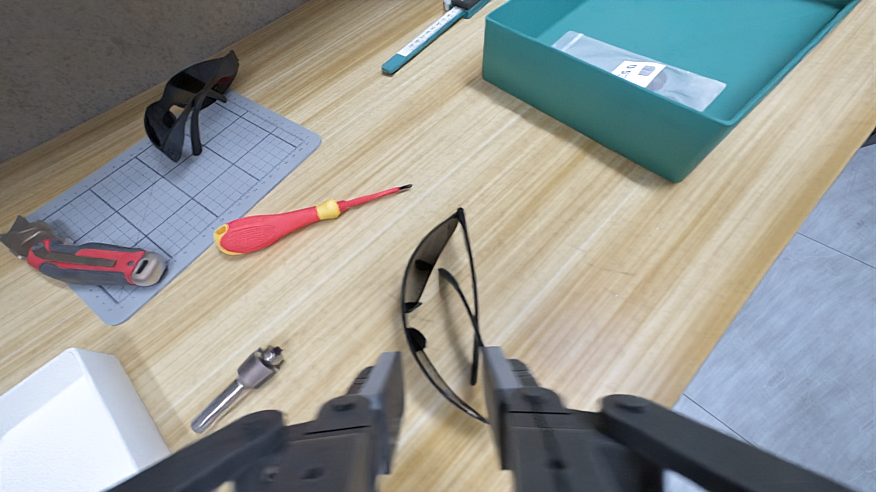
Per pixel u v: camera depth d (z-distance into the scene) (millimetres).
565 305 238
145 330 259
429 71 373
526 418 68
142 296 270
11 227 302
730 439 58
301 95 375
